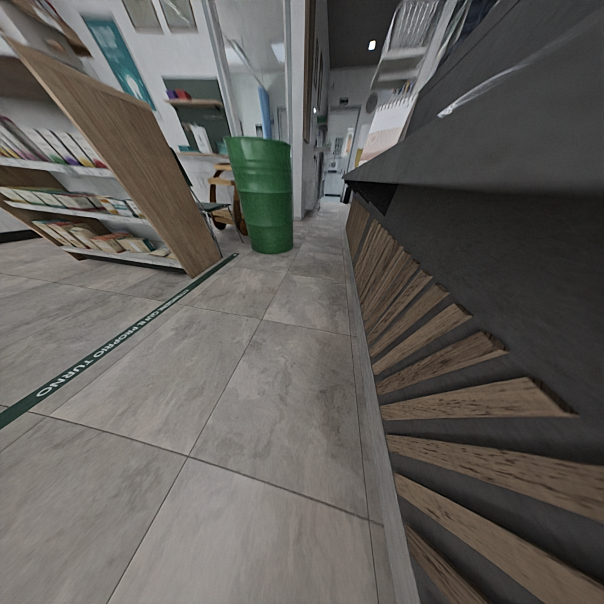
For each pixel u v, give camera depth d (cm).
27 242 152.7
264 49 302.9
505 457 15.0
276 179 112.5
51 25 54.9
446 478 21.1
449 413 20.7
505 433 16.0
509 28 24.2
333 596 30.6
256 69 357.0
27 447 45.0
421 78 63.1
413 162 9.8
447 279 25.6
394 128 43.9
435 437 23.4
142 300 93.7
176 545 33.8
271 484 40.0
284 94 382.3
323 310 92.4
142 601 30.2
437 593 21.1
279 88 377.6
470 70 29.7
